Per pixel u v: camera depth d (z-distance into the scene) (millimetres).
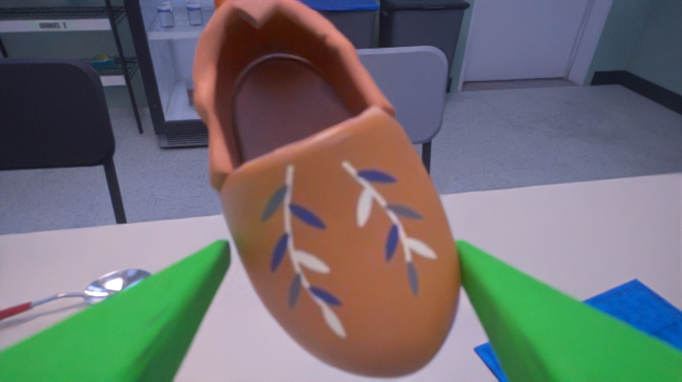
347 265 107
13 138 771
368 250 107
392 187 110
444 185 1923
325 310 109
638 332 81
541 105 2722
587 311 89
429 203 118
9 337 351
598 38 2856
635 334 80
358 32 2191
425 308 111
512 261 441
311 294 110
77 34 2263
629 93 2938
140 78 2448
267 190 105
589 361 72
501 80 3090
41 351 75
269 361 339
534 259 444
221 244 129
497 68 3015
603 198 540
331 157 104
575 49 3018
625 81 3031
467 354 348
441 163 2084
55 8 2179
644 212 518
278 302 115
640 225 496
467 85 2987
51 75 735
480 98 2794
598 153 2210
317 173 104
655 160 2164
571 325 83
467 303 393
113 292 390
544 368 74
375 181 108
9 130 764
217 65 137
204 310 109
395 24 2213
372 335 109
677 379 67
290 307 113
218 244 129
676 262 446
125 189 1833
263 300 121
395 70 840
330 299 109
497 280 104
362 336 109
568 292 407
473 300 112
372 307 108
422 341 111
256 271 117
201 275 109
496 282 103
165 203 1758
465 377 331
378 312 108
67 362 72
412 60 840
